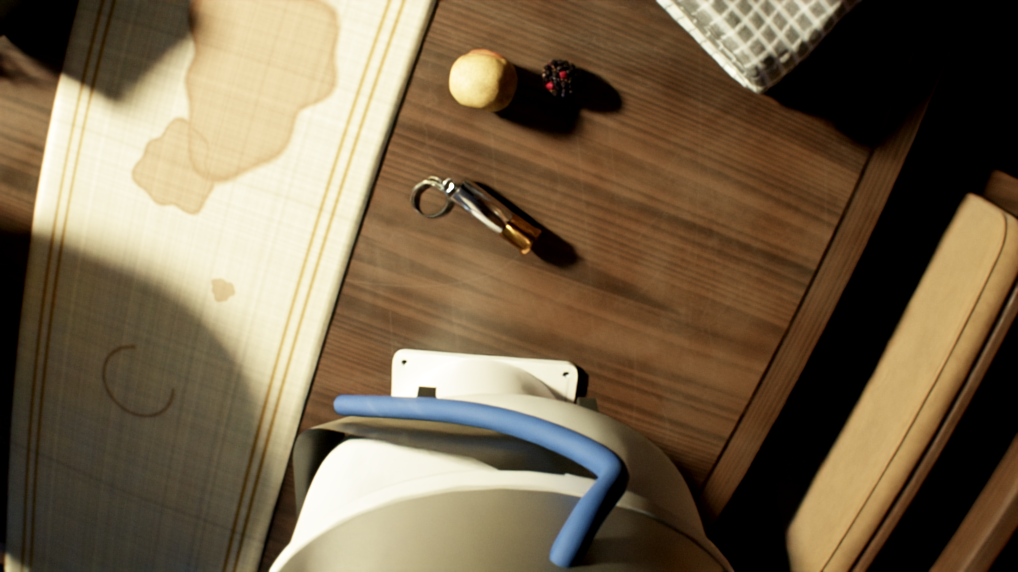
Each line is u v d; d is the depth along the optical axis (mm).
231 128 563
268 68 549
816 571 644
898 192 769
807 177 570
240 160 571
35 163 572
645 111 557
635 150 566
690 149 565
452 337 613
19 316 615
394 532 101
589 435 148
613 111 557
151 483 663
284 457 649
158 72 550
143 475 660
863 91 548
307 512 142
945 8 525
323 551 105
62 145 566
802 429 787
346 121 561
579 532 94
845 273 593
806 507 706
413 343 615
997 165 1188
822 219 580
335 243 589
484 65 515
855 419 676
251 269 597
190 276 600
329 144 566
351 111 558
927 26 530
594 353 616
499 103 524
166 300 607
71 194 579
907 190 746
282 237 589
